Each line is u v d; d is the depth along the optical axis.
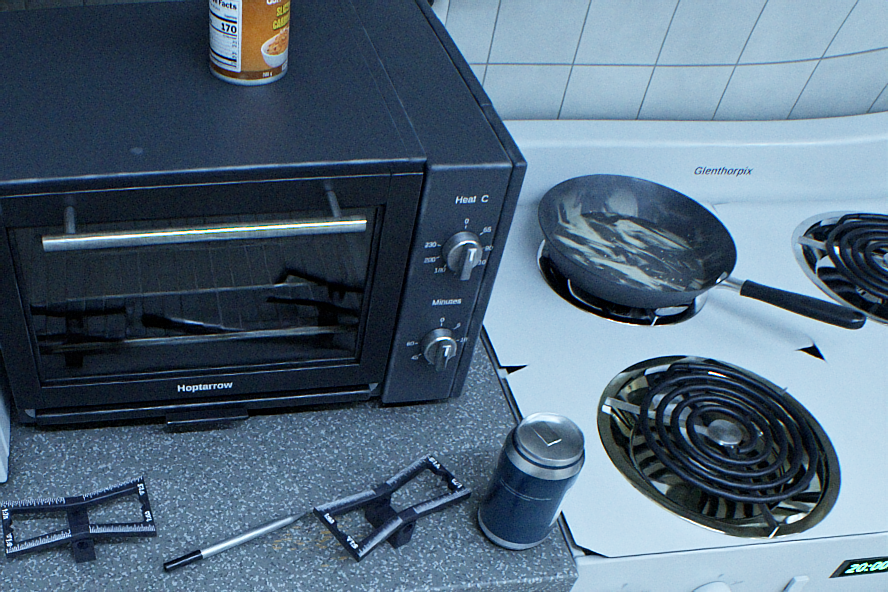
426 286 0.775
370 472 0.863
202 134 0.702
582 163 1.069
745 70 1.048
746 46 1.024
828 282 1.093
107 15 0.827
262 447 0.880
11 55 0.780
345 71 0.765
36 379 0.805
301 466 0.866
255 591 0.783
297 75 0.760
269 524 0.813
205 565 0.798
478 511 0.820
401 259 0.746
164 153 0.685
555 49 1.007
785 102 1.089
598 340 0.967
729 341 0.972
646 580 0.852
